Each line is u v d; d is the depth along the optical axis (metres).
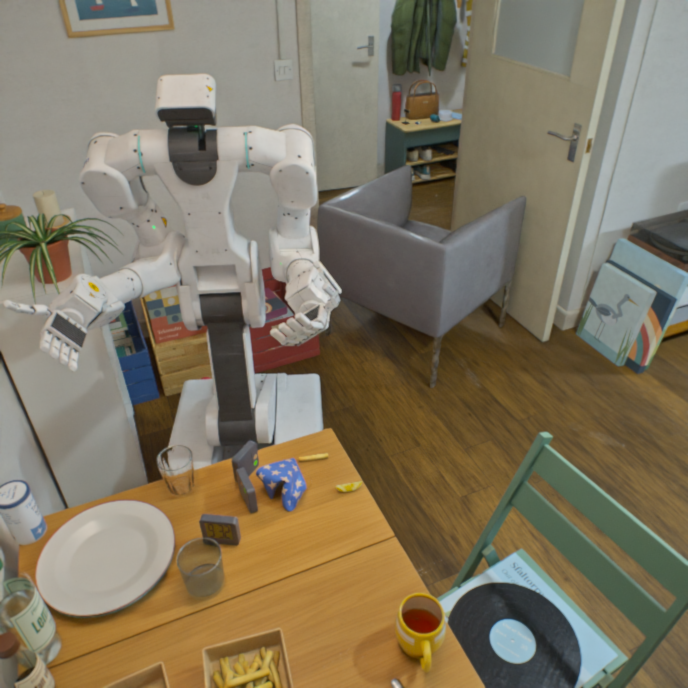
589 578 1.309
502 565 1.543
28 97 2.424
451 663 1.075
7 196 2.587
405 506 2.275
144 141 1.375
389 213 2.932
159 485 1.414
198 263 1.581
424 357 3.016
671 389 2.792
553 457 1.393
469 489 2.336
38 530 1.288
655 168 2.833
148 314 3.076
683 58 2.546
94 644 1.112
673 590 1.172
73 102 2.495
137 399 2.752
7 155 2.504
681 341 3.091
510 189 3.027
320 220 2.777
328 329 3.156
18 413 1.787
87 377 1.860
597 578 1.295
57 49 2.376
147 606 1.170
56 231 1.711
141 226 1.562
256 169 1.426
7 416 1.646
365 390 2.819
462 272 2.552
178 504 1.368
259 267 1.681
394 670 1.067
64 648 1.106
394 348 3.081
